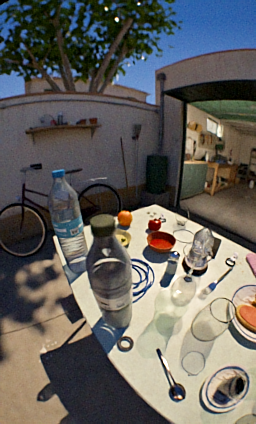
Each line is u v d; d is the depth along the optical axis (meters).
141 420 0.210
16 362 0.402
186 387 0.133
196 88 1.248
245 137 5.345
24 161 1.383
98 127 1.752
